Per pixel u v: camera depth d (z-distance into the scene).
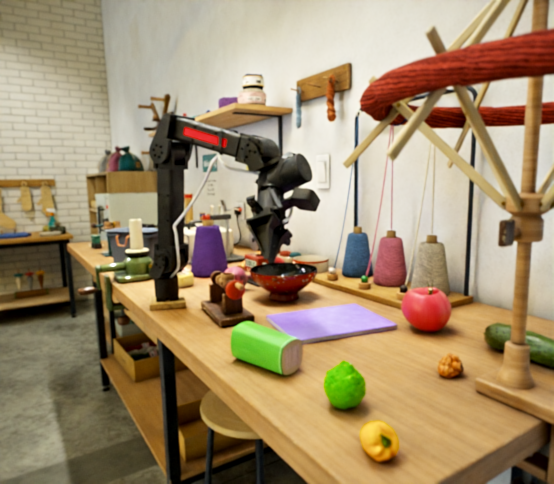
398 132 1.251
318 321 0.926
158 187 1.038
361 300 1.120
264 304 1.100
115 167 3.278
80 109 4.212
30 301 3.754
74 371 2.747
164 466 1.501
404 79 0.448
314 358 0.760
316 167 1.577
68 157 4.206
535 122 0.549
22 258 4.101
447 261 1.153
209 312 0.998
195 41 2.396
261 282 1.091
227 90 2.129
